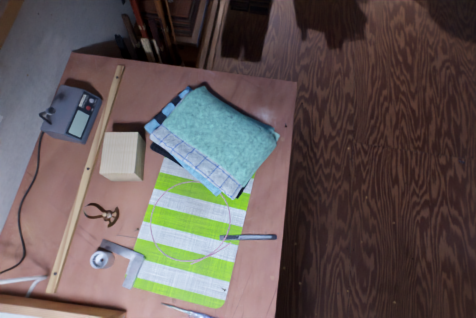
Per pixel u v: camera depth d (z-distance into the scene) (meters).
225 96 0.835
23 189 0.740
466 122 1.836
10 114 0.696
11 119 0.701
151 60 1.030
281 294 1.505
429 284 1.535
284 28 2.029
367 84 1.905
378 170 1.724
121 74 0.837
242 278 0.687
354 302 1.500
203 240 0.710
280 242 0.715
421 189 1.694
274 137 0.793
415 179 1.712
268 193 0.752
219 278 0.684
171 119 0.739
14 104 0.704
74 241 0.704
